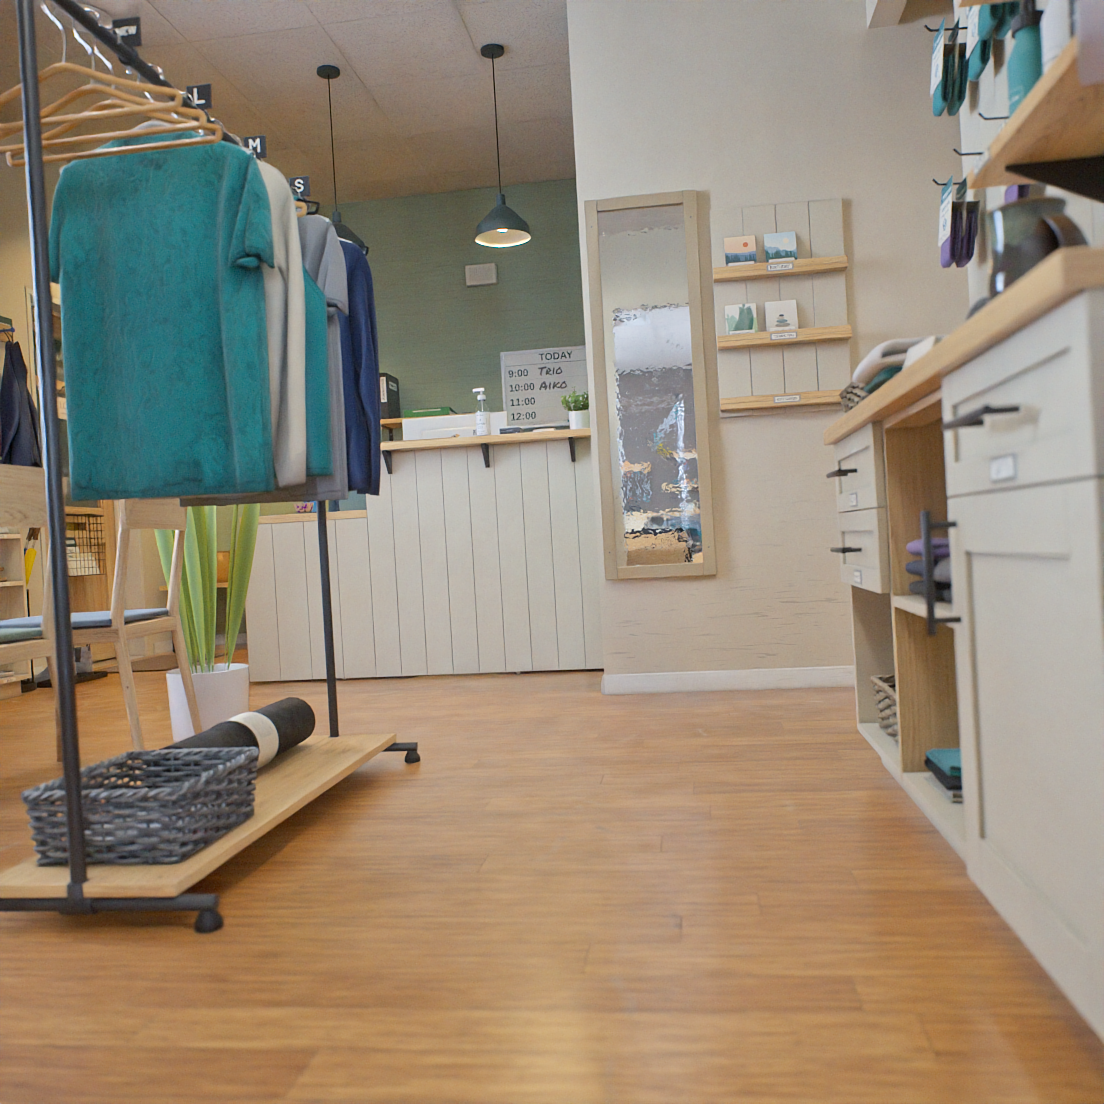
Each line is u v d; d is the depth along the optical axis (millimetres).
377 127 5400
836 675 3499
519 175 6222
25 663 4549
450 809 2154
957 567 1323
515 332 6379
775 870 1654
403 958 1382
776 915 1461
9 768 2879
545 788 2291
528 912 1528
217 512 6682
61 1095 1073
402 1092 1041
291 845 1953
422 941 1438
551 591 4296
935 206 3437
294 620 4460
